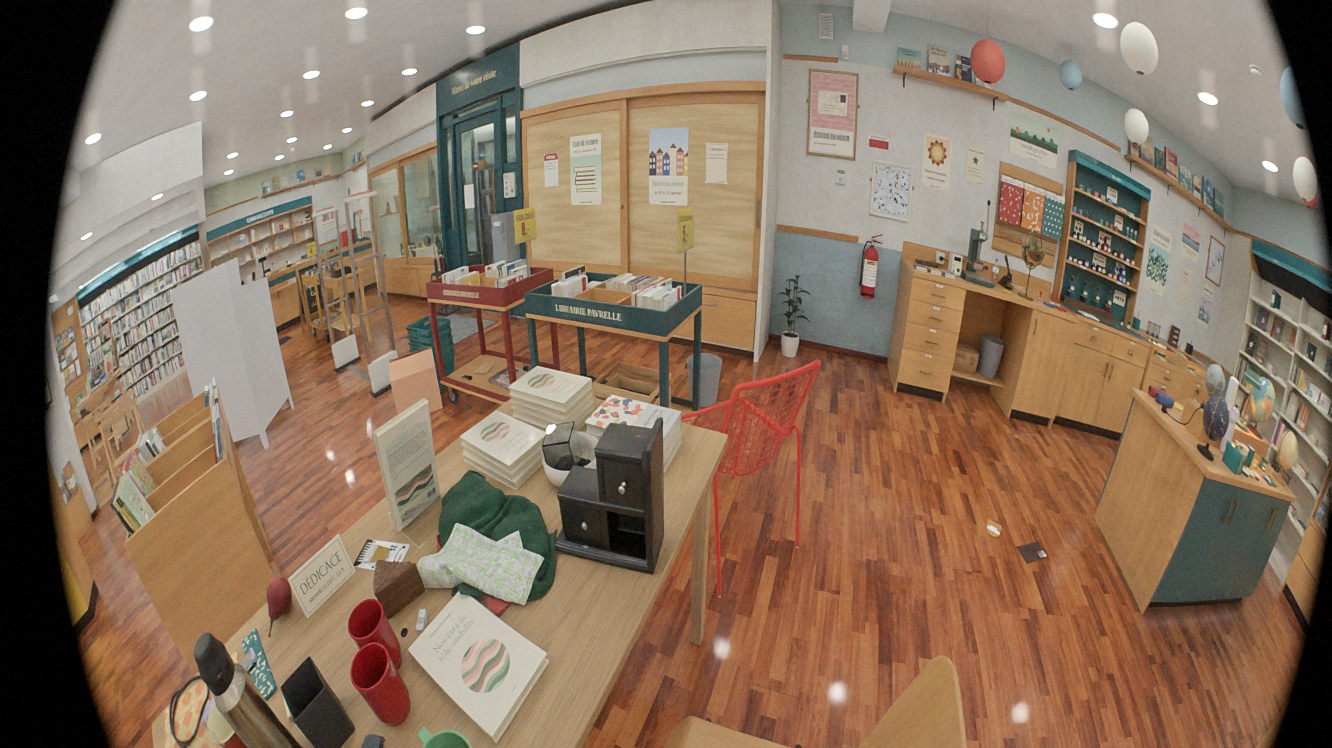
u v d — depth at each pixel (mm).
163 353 2564
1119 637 976
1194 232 1600
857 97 3102
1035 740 833
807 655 1363
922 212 3201
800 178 3573
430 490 833
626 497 720
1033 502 1929
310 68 2249
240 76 1449
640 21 3070
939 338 2920
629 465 696
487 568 668
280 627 440
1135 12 831
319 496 1774
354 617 452
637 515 725
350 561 617
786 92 3354
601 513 741
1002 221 2855
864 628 1436
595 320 1987
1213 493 647
